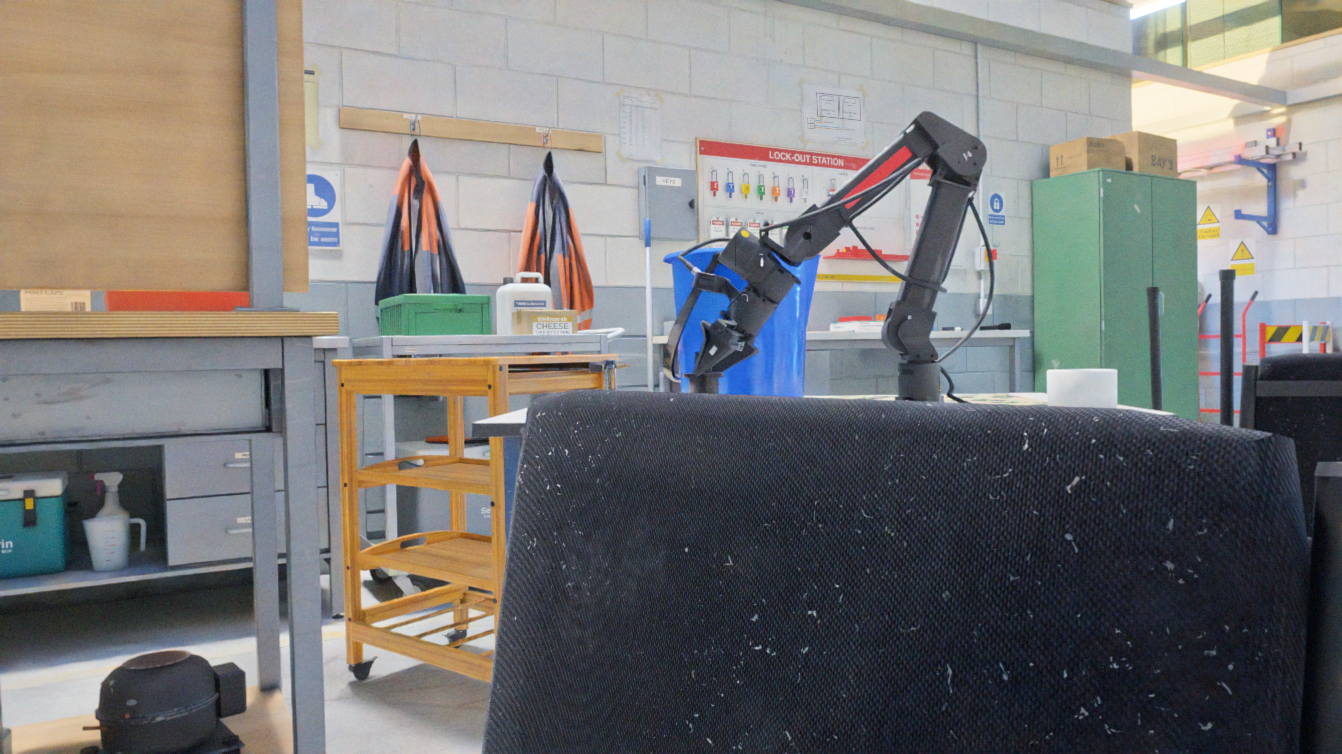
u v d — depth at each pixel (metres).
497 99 3.842
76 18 1.155
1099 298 5.085
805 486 0.376
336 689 2.307
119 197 1.182
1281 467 0.259
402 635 2.223
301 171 1.290
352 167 3.560
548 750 0.483
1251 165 6.690
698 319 1.558
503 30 3.851
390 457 2.951
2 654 2.613
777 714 0.365
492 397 1.985
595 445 0.493
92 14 1.164
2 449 1.137
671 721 0.411
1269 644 0.248
